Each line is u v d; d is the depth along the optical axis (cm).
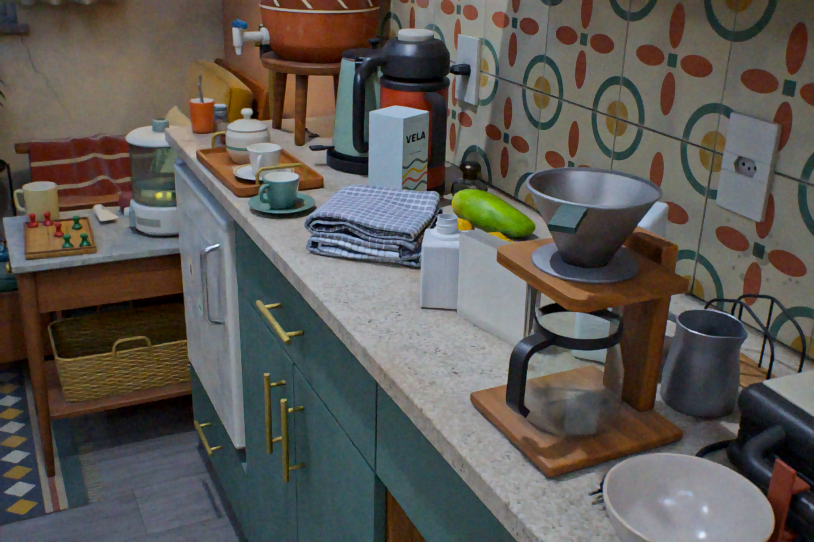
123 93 319.1
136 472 226.9
